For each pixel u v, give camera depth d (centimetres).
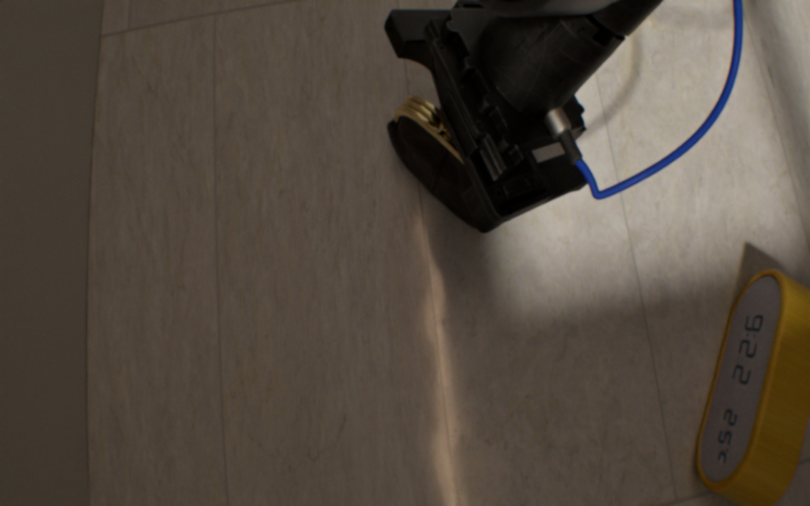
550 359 38.6
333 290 39.3
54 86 36.4
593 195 25.3
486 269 40.0
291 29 44.3
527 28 23.1
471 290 39.6
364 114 42.6
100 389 37.1
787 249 41.0
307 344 38.3
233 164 41.4
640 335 39.1
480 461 36.8
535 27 22.8
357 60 43.7
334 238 40.2
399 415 37.4
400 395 37.7
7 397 28.3
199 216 40.3
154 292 38.9
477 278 39.8
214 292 39.0
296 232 40.2
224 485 35.9
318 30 44.3
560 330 39.1
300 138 42.0
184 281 39.1
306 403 37.4
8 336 29.2
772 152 43.0
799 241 41.2
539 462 36.9
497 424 37.4
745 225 41.4
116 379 37.3
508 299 39.5
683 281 40.2
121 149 41.4
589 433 37.4
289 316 38.8
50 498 30.9
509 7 16.2
